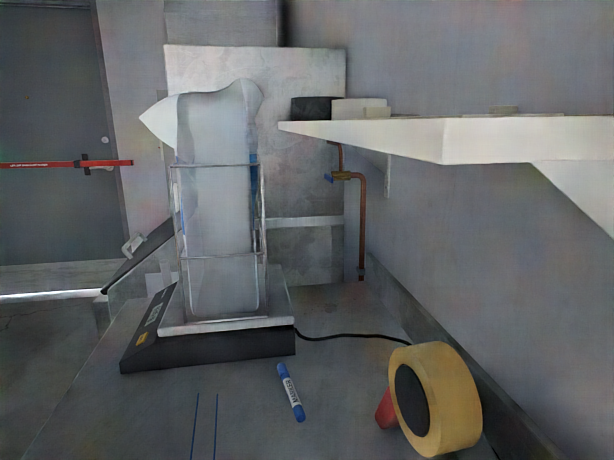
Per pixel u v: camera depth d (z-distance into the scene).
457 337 0.623
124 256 3.153
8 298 3.043
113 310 1.188
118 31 2.653
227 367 0.687
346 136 0.297
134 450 0.516
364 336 0.771
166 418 0.571
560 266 0.407
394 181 0.854
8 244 2.987
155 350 0.656
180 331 0.659
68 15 2.672
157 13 2.663
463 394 0.393
